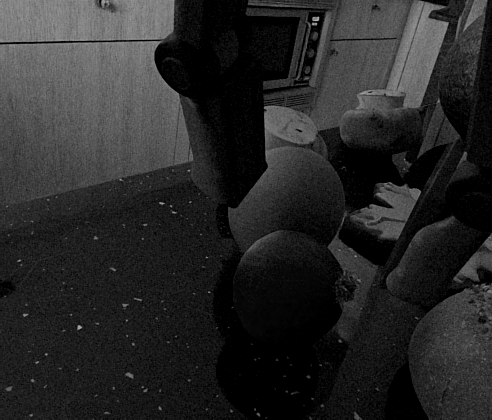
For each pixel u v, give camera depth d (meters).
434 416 0.129
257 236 0.166
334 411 0.137
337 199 0.177
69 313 0.152
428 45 2.414
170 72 0.092
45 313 0.150
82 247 0.182
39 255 0.174
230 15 0.085
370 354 0.159
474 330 0.132
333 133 0.341
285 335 0.140
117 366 0.138
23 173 1.348
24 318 0.147
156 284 0.171
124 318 0.154
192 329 0.155
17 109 1.256
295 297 0.135
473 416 0.119
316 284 0.135
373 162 0.306
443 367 0.130
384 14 2.284
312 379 0.146
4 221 0.188
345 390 0.144
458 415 0.122
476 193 0.072
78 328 0.147
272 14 1.759
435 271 0.094
